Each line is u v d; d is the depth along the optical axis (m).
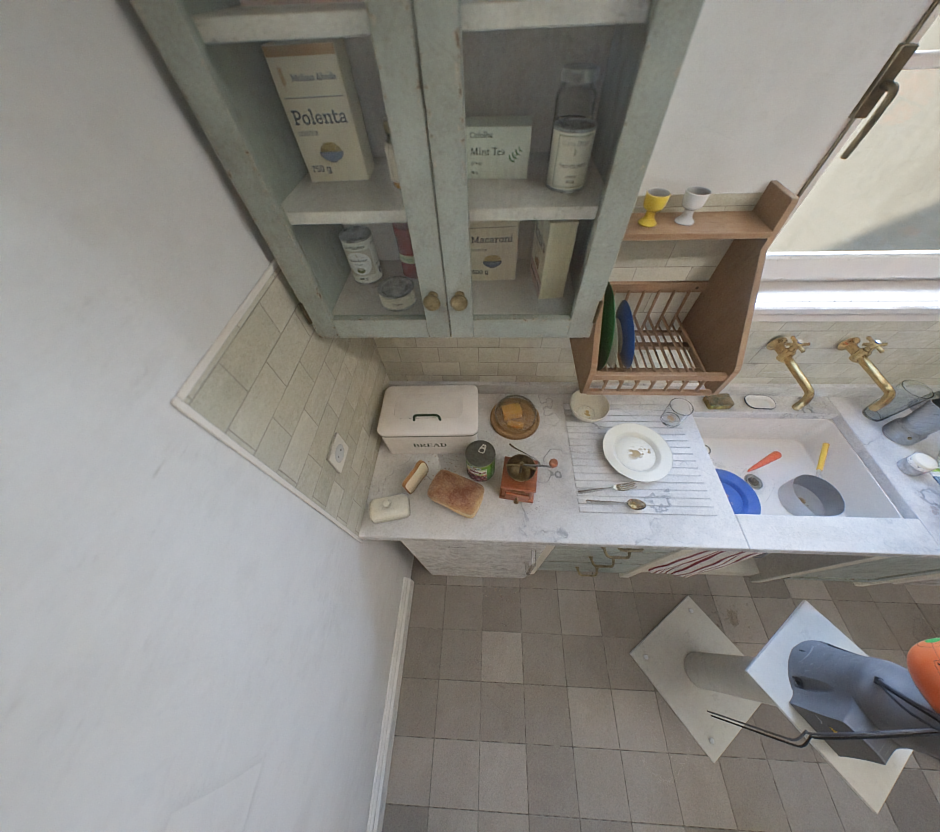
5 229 0.276
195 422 0.457
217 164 0.488
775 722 1.381
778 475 1.304
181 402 0.429
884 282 0.990
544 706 1.436
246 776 0.564
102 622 0.350
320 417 0.787
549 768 1.326
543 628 1.601
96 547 0.343
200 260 0.462
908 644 1.516
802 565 1.409
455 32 0.354
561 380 1.282
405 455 1.190
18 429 0.285
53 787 0.312
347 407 0.936
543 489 1.096
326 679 0.842
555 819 1.248
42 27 0.297
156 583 0.406
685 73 0.583
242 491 0.546
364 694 1.106
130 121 0.370
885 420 1.204
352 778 1.015
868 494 1.134
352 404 0.970
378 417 1.199
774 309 0.946
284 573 0.662
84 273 0.330
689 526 1.010
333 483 0.858
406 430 1.066
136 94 0.376
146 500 0.393
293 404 0.678
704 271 0.885
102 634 0.350
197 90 0.401
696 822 1.232
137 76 0.377
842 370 1.176
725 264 0.839
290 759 0.690
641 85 0.383
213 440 0.487
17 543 0.286
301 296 0.646
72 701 0.325
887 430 1.157
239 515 0.540
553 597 1.677
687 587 1.681
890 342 1.062
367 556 1.118
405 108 0.408
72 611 0.324
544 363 1.206
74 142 0.321
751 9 0.521
